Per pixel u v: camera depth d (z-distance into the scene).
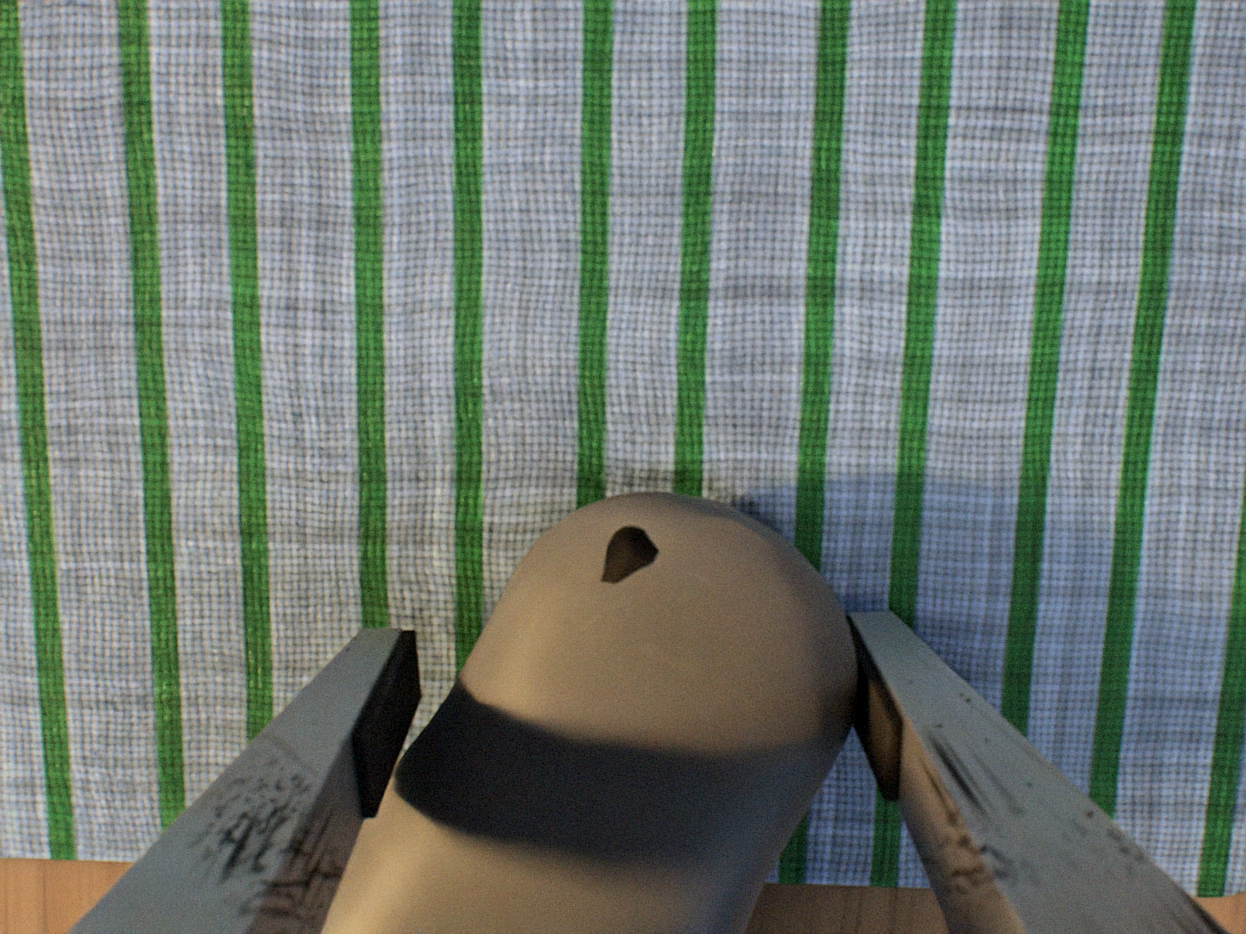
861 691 0.142
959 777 0.113
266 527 0.167
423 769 0.140
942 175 0.156
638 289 0.159
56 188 0.159
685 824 0.131
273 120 0.157
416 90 0.156
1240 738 0.168
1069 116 0.154
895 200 0.156
